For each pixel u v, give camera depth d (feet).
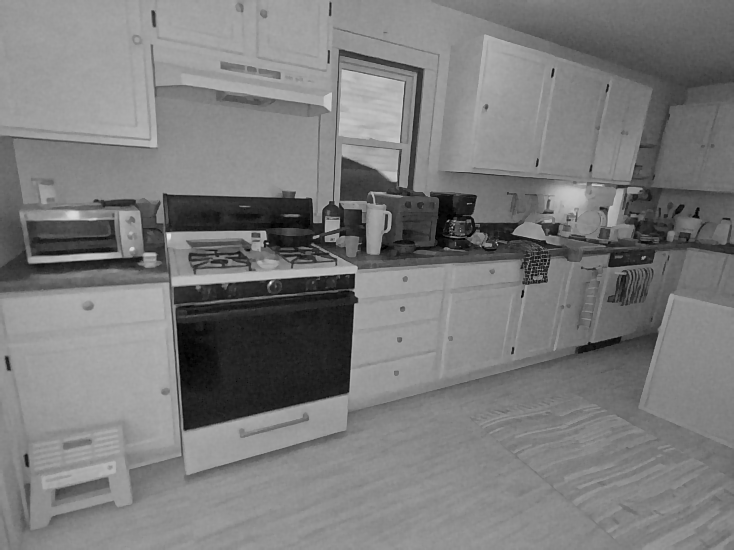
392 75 7.952
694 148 11.761
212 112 6.358
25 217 4.307
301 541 4.650
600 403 8.070
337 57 7.019
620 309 10.246
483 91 7.551
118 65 4.836
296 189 7.352
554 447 6.583
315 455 6.066
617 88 9.421
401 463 6.017
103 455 4.794
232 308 5.035
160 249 6.009
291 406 5.926
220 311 4.832
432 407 7.538
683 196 12.943
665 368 7.580
